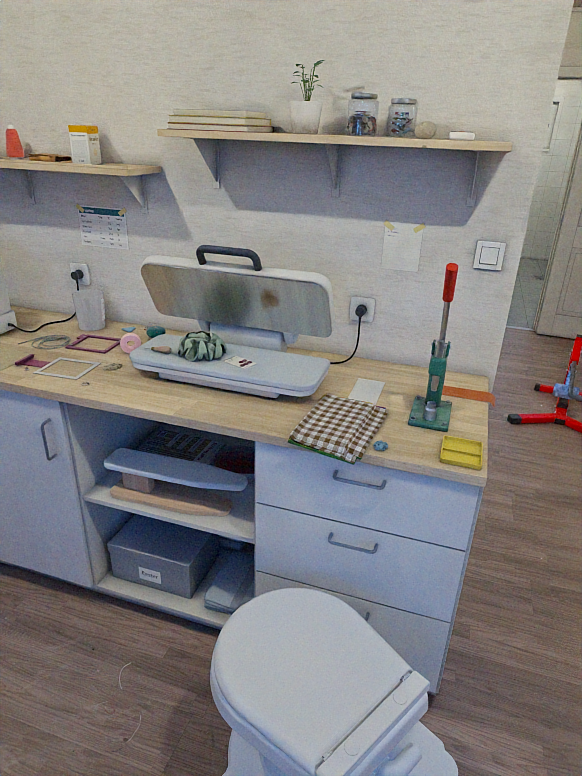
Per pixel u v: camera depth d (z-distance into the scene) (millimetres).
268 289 1611
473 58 1499
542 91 1480
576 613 2083
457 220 1677
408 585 1524
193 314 1810
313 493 1498
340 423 1477
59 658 1838
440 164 1630
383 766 1275
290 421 1518
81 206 2068
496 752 1605
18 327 2126
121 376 1749
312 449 1397
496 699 1756
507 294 1719
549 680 1823
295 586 1662
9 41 1895
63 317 2250
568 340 4870
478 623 2026
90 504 1884
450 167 1624
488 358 1819
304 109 1550
